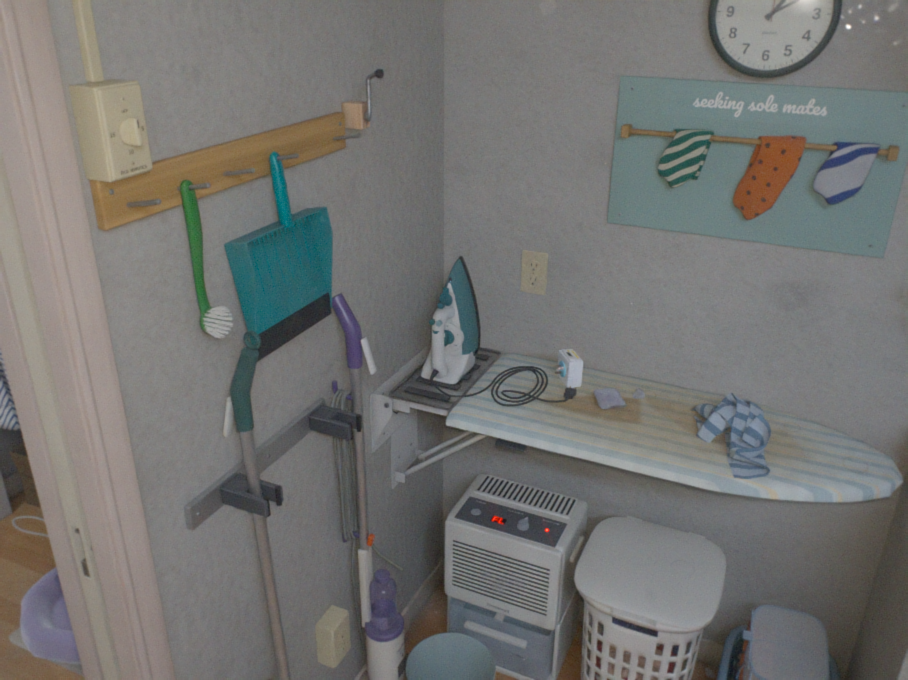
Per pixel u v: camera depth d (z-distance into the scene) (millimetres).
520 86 1904
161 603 1364
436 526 2505
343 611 1926
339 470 1782
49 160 995
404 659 2002
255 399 1503
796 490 1569
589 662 1967
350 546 1981
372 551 2105
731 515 2103
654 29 1731
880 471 1614
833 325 1809
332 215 1629
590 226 1963
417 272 2042
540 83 1881
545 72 1866
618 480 2210
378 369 1943
